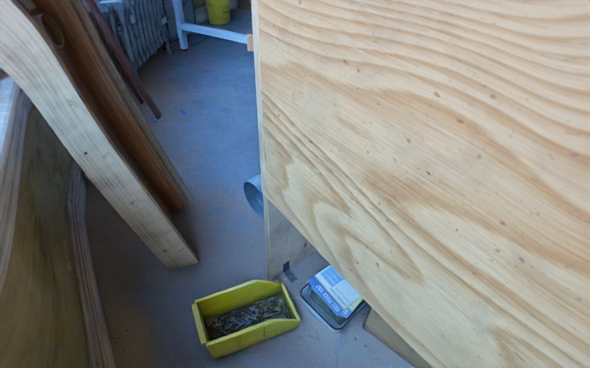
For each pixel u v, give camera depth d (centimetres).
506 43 26.0
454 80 31.7
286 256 108.4
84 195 135.3
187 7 275.1
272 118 64.6
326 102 49.2
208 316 98.8
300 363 90.9
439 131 35.5
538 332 33.8
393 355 92.2
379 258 53.8
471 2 27.0
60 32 77.4
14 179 68.8
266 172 77.3
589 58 22.3
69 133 71.0
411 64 35.0
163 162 116.5
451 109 33.3
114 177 81.9
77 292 89.4
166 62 242.9
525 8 23.8
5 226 58.6
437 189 38.7
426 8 30.9
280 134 64.5
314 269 114.2
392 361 90.9
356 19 38.6
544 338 33.6
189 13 283.5
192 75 226.8
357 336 97.0
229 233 125.4
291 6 47.1
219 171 152.1
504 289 35.4
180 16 241.3
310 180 62.0
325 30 43.5
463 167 34.7
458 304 42.7
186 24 243.2
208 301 93.4
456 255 40.0
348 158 50.1
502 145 30.1
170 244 103.4
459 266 40.3
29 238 69.9
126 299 103.9
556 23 22.8
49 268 75.1
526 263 31.9
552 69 23.9
